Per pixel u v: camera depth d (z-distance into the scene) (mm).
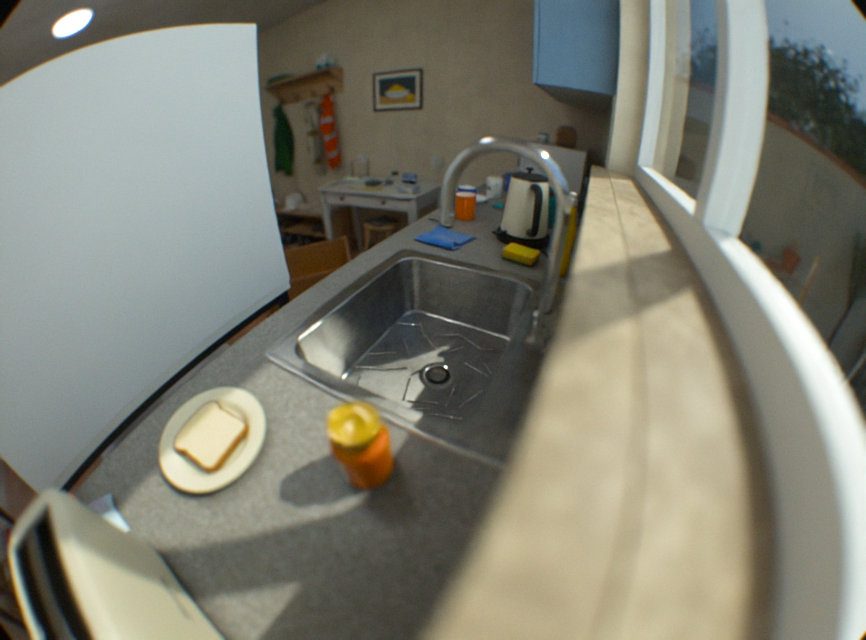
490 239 1016
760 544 72
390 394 717
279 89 2445
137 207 460
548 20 766
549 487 120
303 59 2175
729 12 120
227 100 556
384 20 1735
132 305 512
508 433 437
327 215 2494
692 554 82
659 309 231
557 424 147
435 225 1115
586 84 865
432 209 2586
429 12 1593
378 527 328
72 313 364
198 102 489
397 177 2428
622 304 235
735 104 195
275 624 214
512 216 936
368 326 816
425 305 963
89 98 238
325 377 522
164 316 602
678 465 120
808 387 88
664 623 62
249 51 530
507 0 1353
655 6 484
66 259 327
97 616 57
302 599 245
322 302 711
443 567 290
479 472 391
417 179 2177
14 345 221
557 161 1489
